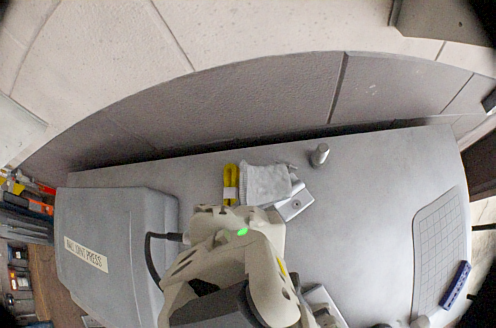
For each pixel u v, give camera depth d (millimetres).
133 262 233
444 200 193
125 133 356
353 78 224
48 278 1602
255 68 222
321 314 166
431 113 269
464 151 634
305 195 291
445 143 229
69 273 254
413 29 88
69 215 313
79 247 271
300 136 406
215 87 254
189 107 295
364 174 286
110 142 390
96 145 399
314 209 292
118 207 276
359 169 292
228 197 316
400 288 172
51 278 1581
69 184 502
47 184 1087
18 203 582
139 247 240
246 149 364
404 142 275
